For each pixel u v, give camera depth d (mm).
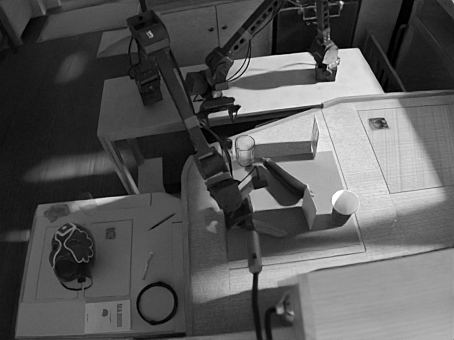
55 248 1393
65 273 1364
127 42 2999
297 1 1719
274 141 1275
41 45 3131
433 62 2045
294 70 1521
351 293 583
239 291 981
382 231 1053
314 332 563
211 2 1641
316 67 1463
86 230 1386
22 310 1347
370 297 579
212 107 1190
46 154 2337
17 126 2520
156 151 2286
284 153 1242
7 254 1922
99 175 2206
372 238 1043
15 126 2522
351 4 1772
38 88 2755
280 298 886
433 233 1035
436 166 1174
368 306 574
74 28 3242
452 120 1290
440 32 1696
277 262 1023
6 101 2703
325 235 1057
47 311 1345
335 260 1014
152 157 2260
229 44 1114
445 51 1556
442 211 1075
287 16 1774
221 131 2348
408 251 1010
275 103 1412
